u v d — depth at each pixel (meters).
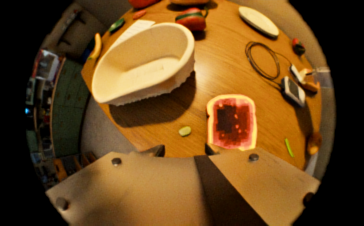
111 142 1.140
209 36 0.198
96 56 0.269
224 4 0.189
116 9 0.458
